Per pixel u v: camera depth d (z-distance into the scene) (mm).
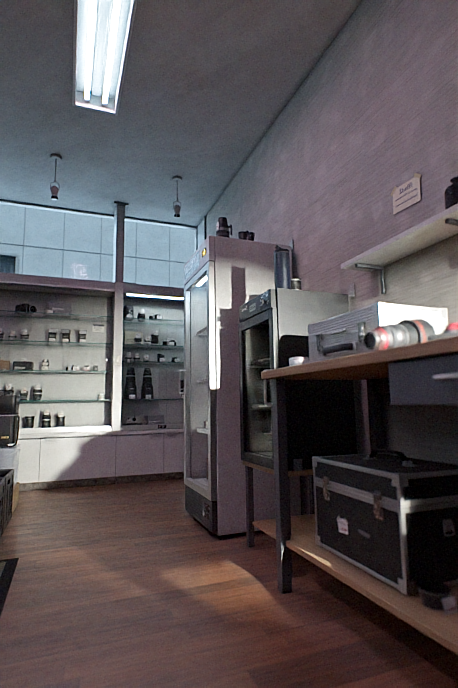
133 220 4367
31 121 2865
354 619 1334
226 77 2506
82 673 1086
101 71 2537
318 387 1847
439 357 889
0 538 2221
